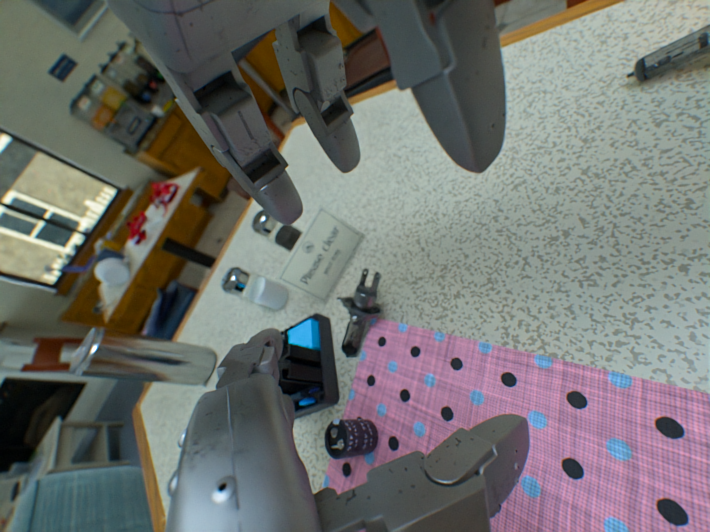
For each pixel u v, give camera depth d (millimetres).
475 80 65
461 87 63
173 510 70
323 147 173
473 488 84
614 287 171
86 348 324
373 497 86
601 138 213
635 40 230
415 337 237
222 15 82
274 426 90
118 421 2444
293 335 294
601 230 188
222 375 128
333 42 131
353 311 243
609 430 146
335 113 167
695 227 160
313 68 132
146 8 72
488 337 203
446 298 236
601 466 142
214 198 3336
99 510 1240
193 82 99
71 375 2683
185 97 104
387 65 981
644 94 208
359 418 237
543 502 150
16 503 1767
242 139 121
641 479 133
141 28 79
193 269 2948
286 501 72
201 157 3013
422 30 57
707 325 141
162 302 1441
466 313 220
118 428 2379
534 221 218
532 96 271
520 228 222
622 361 155
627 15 244
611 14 255
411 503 82
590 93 235
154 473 400
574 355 169
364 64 1156
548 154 235
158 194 1373
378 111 446
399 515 79
